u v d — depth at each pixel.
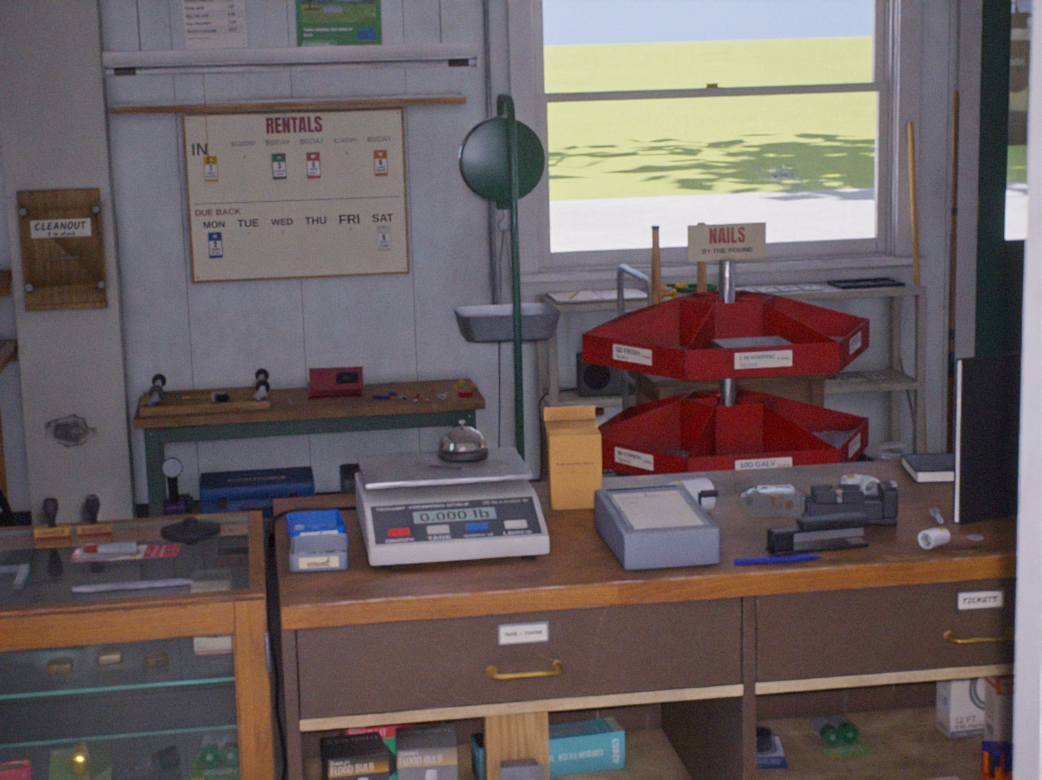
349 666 2.688
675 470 4.663
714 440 4.860
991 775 3.127
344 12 6.390
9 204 6.182
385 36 6.428
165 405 6.176
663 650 2.759
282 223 6.476
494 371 6.709
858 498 2.955
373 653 2.690
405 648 2.696
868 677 2.821
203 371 6.545
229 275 6.481
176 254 6.455
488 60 6.480
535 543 2.807
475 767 3.192
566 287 6.677
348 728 3.099
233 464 6.623
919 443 6.696
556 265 6.707
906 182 6.800
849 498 2.955
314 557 2.784
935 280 6.907
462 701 2.725
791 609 2.779
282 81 6.402
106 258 6.264
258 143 6.412
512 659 2.725
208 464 6.609
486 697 2.730
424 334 6.644
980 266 6.928
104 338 6.312
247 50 5.995
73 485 6.388
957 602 2.817
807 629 2.789
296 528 3.009
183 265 6.466
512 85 6.510
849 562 2.762
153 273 6.455
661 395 5.392
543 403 6.636
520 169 4.947
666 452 4.925
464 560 2.830
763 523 2.998
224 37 6.344
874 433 6.982
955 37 6.746
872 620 2.803
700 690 2.783
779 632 2.783
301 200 6.471
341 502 3.213
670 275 6.694
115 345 6.322
